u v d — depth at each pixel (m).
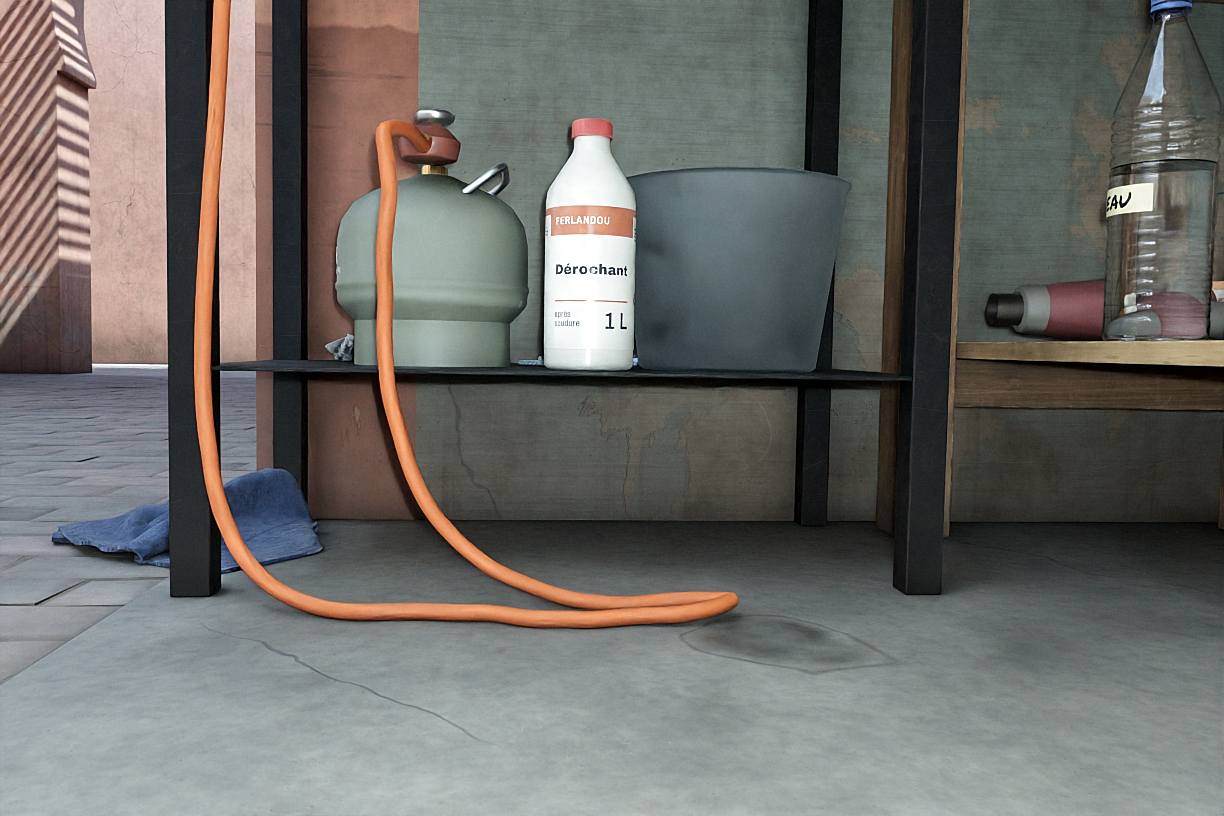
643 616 0.825
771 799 0.512
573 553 1.112
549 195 0.958
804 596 0.936
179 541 0.888
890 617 0.868
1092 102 1.347
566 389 1.313
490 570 0.882
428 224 0.984
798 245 0.992
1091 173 1.353
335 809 0.493
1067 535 1.277
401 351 1.009
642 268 1.035
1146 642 0.806
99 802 0.496
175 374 0.879
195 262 0.875
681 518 1.336
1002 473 1.369
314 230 1.275
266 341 1.278
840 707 0.646
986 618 0.870
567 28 1.285
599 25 1.288
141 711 0.618
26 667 0.710
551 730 0.599
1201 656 0.771
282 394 1.245
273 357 1.242
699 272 0.990
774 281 0.989
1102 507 1.383
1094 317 1.102
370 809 0.494
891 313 1.258
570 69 1.288
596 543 1.171
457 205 0.999
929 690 0.682
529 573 1.011
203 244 0.857
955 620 0.862
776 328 1.001
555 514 1.322
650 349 1.046
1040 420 1.368
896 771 0.549
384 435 1.298
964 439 1.361
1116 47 1.345
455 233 0.990
